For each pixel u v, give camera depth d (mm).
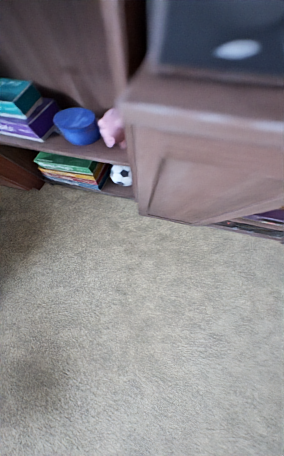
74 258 723
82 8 255
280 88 135
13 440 496
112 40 155
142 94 130
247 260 726
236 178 225
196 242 758
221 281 689
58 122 390
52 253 731
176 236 769
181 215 566
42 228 780
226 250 744
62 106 481
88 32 285
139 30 182
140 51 205
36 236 763
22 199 845
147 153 202
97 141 455
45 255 727
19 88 364
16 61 369
